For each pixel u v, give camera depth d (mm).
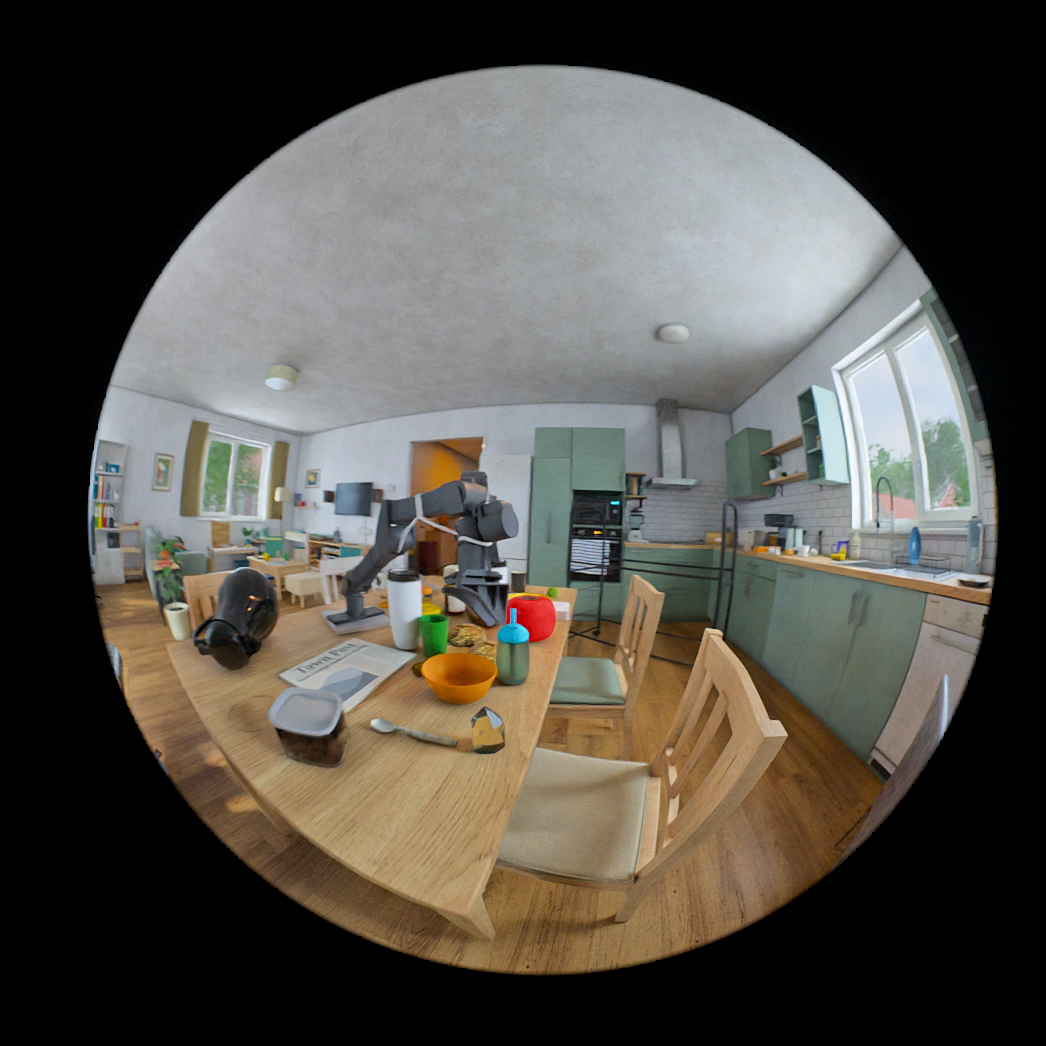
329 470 4584
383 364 2637
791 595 1454
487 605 513
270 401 2868
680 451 3387
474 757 318
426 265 1345
